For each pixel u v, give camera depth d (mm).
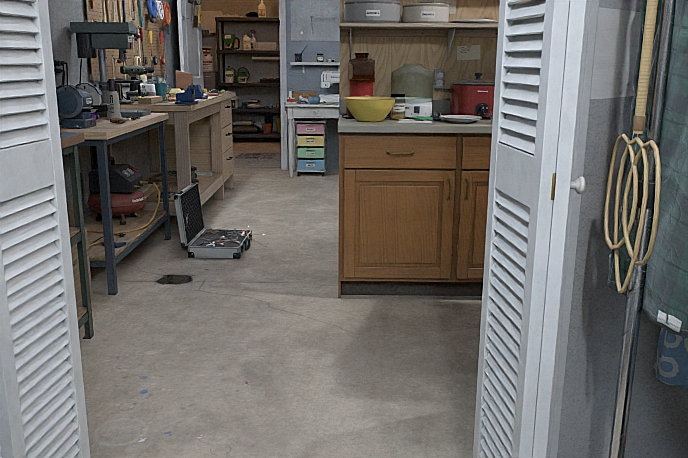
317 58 7157
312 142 7029
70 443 1648
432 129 3245
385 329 3122
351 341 2988
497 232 1547
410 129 3246
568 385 1620
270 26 9844
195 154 5846
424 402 2462
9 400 1380
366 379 2636
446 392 2537
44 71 1469
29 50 1441
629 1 1408
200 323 3178
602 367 1607
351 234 3400
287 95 7335
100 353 2851
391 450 2160
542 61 1235
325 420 2336
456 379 2640
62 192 1559
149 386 2569
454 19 3701
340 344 2956
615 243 1277
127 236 3926
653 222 1105
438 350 2901
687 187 1116
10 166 1359
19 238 1408
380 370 2712
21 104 1406
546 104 1221
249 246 4432
